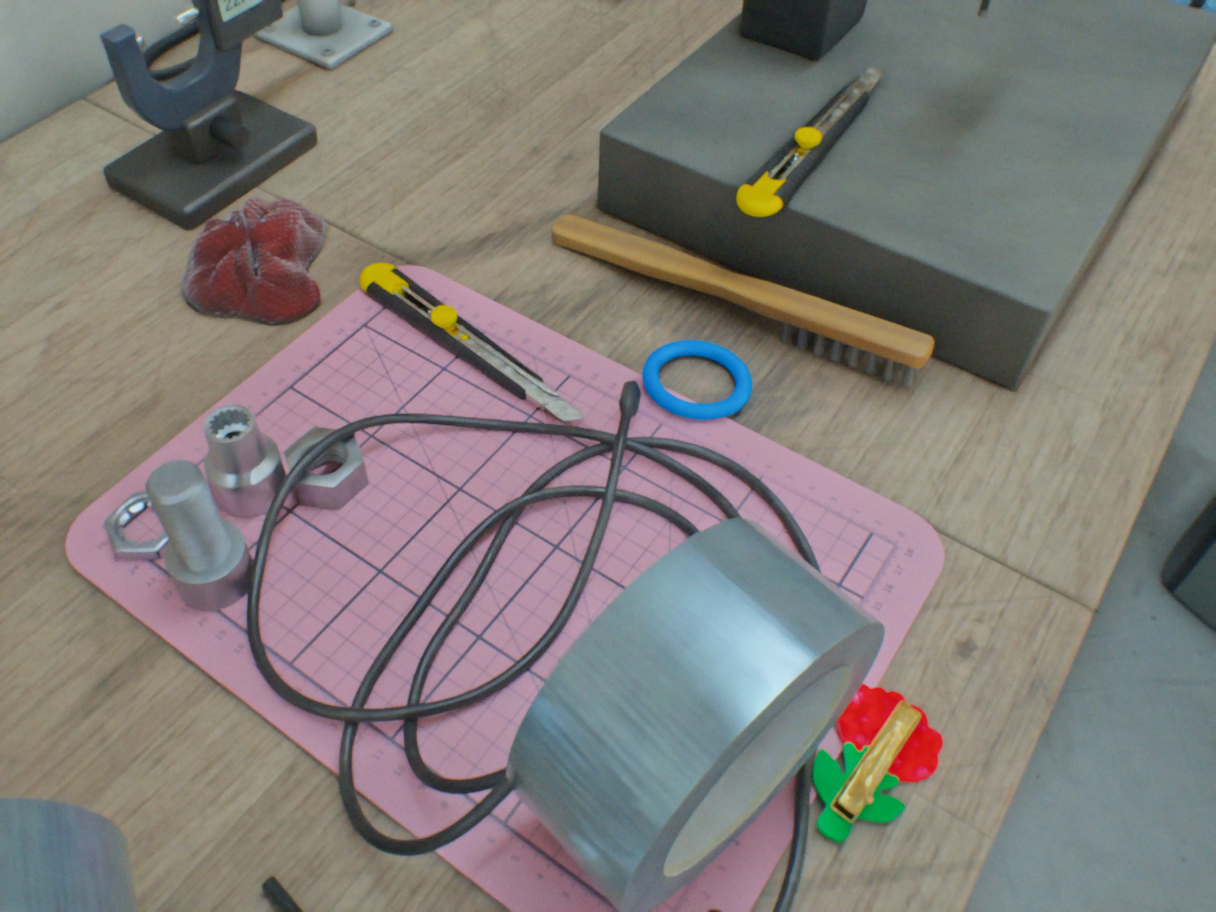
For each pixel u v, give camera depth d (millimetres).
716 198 520
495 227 569
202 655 399
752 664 272
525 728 293
